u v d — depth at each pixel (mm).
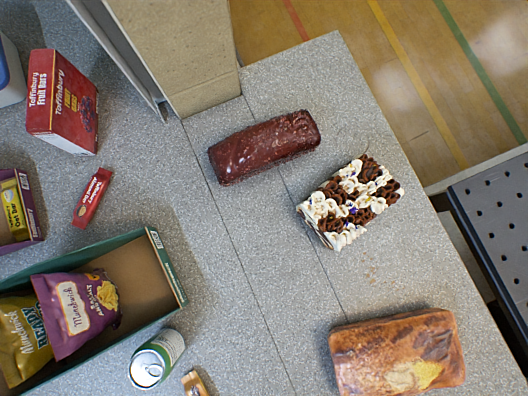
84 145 565
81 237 584
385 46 1657
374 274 575
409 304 567
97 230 586
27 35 652
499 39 1666
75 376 544
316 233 578
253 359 550
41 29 655
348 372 498
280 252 581
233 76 557
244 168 534
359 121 624
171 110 626
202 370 547
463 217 648
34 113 482
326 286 571
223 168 537
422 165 1550
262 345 554
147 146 614
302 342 555
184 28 402
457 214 678
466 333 559
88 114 585
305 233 587
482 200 638
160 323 559
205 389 529
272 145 519
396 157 612
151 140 616
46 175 603
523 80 1628
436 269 577
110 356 550
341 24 1677
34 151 611
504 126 1585
